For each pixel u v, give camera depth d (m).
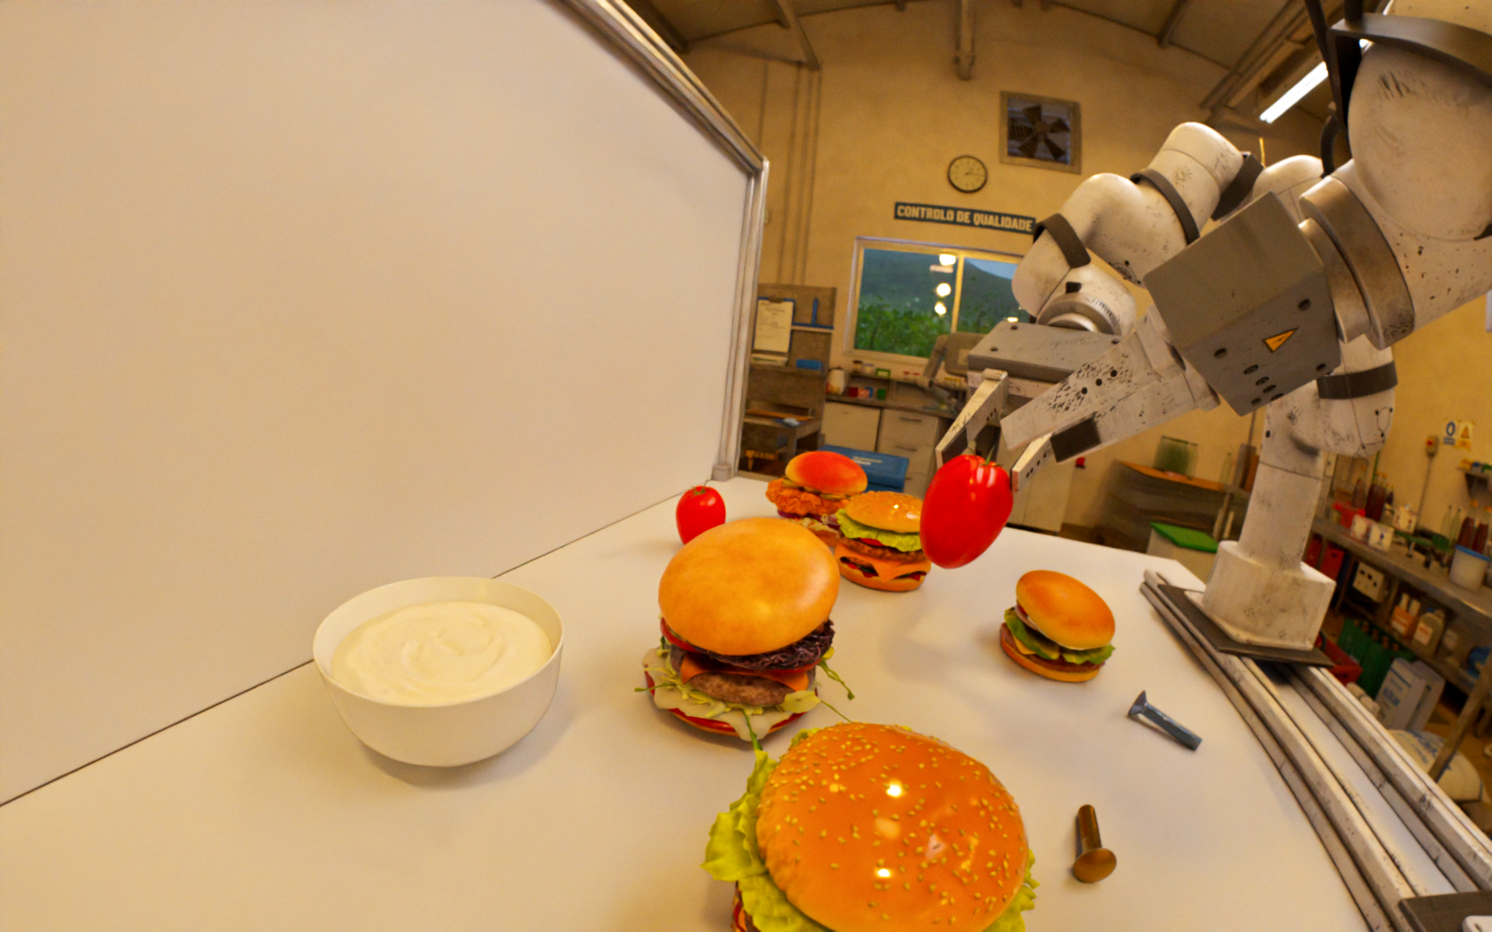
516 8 0.329
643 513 0.731
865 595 0.529
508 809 0.227
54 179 0.096
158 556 0.199
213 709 0.229
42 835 0.086
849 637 0.441
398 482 0.364
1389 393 0.210
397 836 0.194
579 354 0.545
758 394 3.199
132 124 0.125
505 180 0.390
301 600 0.296
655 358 0.697
